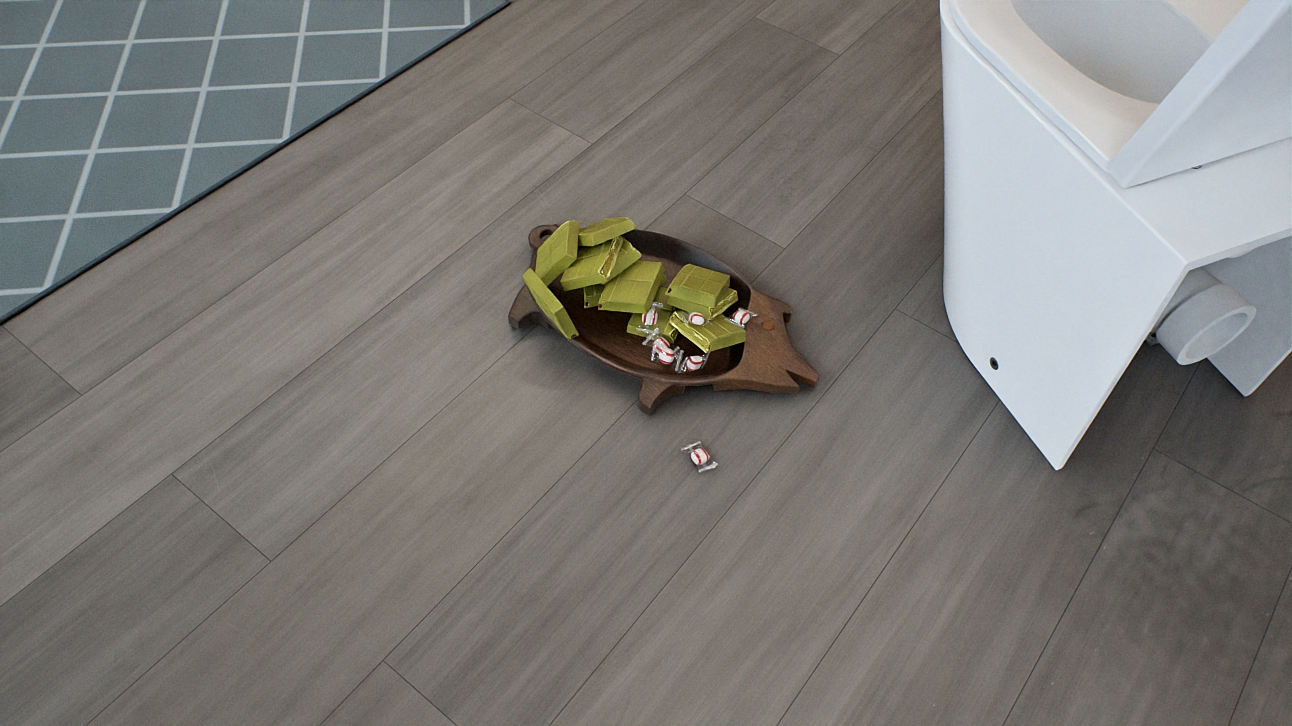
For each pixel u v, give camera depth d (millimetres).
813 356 1263
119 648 1005
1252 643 1039
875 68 1648
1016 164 1041
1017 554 1096
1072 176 965
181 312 1282
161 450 1152
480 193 1436
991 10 1079
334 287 1315
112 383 1209
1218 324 1106
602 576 1067
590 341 1255
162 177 1430
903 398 1225
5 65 1581
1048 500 1140
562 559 1078
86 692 977
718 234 1396
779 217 1420
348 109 1546
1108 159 925
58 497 1110
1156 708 994
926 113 1577
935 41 1700
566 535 1096
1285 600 1071
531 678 996
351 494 1122
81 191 1408
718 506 1124
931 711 986
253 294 1304
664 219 1412
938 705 990
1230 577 1086
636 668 1005
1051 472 1164
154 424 1174
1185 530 1120
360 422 1183
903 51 1679
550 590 1055
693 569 1075
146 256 1341
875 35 1706
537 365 1243
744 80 1619
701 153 1503
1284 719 991
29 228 1360
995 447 1183
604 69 1628
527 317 1263
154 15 1677
